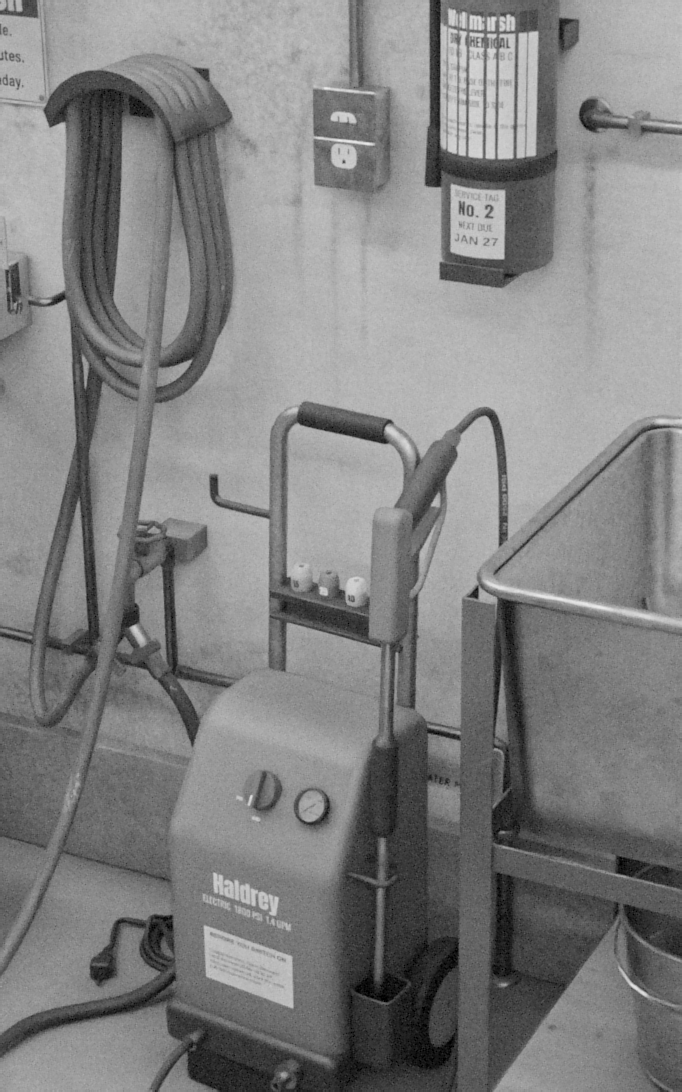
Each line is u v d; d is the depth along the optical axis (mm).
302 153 2999
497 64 2679
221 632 3344
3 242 3056
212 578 3316
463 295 2972
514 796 2541
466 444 3050
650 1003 2695
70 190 3024
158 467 3286
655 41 2737
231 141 3039
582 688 2422
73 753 3522
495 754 3116
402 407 3073
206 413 3215
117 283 3201
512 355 2972
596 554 2676
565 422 2974
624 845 2484
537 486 3026
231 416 3199
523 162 2728
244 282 3110
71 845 3594
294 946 2913
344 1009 2936
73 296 3085
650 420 2804
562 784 2486
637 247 2842
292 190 3026
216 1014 3033
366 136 2893
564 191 2858
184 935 3013
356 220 3000
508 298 2945
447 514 3103
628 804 2459
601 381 2930
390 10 2871
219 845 2926
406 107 2910
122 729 3495
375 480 3133
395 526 2703
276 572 3001
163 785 3466
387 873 2873
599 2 2749
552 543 2552
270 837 2895
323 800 2857
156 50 3039
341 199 2999
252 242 3082
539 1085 2764
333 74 2938
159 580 3359
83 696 3505
